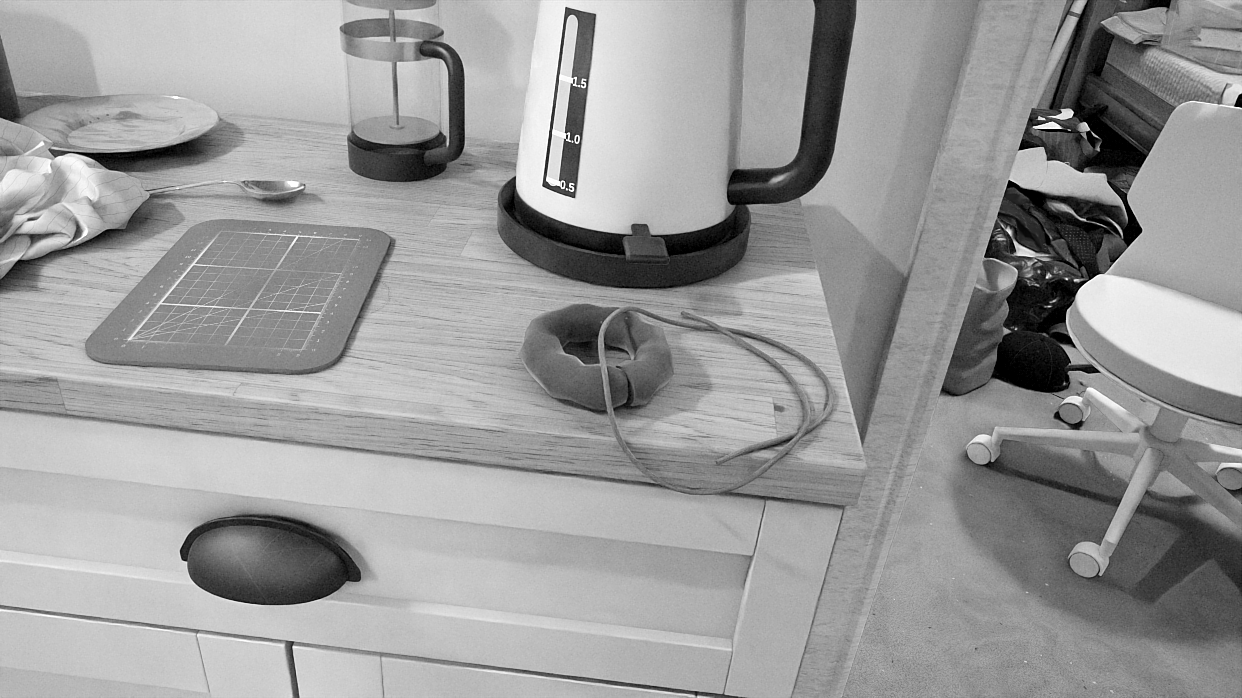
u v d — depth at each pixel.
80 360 0.467
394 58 0.657
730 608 0.513
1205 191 1.759
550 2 0.548
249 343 0.487
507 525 0.485
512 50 0.787
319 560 0.495
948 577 1.659
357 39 0.654
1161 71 3.013
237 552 0.488
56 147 0.665
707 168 0.574
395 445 0.459
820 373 0.509
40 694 0.609
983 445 1.938
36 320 0.496
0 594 0.548
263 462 0.476
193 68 0.819
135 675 0.577
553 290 0.573
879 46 0.760
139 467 0.486
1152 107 3.046
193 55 0.813
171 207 0.633
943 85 0.772
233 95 0.829
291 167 0.714
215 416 0.459
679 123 0.550
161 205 0.635
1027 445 2.037
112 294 0.526
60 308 0.508
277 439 0.471
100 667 0.576
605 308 0.511
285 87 0.821
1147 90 3.093
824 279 0.874
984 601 1.614
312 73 0.812
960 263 0.836
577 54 0.539
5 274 0.525
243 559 0.487
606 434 0.448
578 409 0.465
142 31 0.806
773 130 0.804
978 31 0.730
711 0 0.527
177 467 0.483
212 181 0.645
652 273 0.578
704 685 0.537
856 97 0.783
